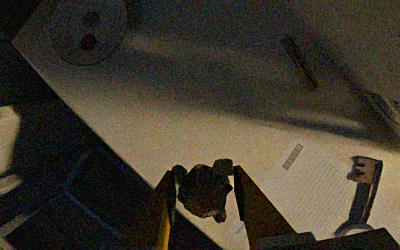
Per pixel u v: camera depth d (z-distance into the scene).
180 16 0.380
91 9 0.378
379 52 0.199
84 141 1.279
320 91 0.379
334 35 0.269
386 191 0.388
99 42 0.383
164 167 0.406
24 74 0.668
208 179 0.161
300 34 0.372
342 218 0.397
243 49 0.379
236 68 0.383
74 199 1.335
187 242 1.462
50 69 0.400
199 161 0.401
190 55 0.385
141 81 0.394
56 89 0.404
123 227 1.476
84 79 0.399
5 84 0.552
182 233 1.457
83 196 1.472
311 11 0.266
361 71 0.288
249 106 0.388
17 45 0.400
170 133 0.399
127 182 1.444
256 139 0.392
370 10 0.156
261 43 0.377
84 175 1.456
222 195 0.163
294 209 0.400
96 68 0.396
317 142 0.387
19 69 0.631
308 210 0.399
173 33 0.383
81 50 0.383
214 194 0.159
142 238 0.122
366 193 0.390
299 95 0.382
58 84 0.402
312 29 0.324
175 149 0.401
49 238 1.524
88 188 1.464
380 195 0.389
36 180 1.483
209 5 0.375
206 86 0.389
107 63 0.394
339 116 0.381
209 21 0.378
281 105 0.385
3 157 0.636
